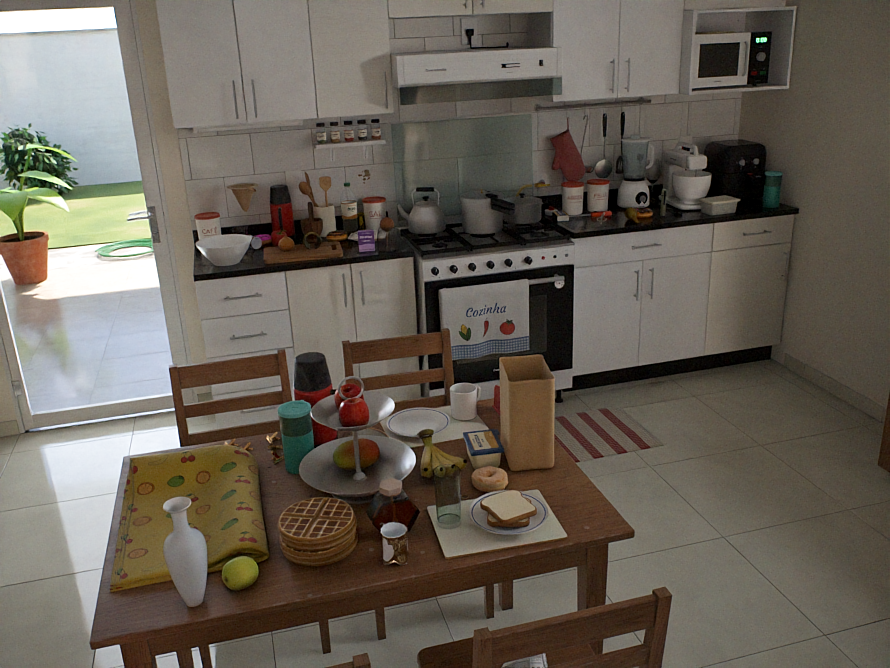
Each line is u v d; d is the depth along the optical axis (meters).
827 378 4.272
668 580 2.908
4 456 3.988
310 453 2.169
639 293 4.253
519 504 1.949
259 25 3.574
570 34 3.954
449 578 1.871
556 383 4.194
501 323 3.904
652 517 3.278
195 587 1.687
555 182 4.542
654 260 4.213
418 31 4.082
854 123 3.870
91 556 3.185
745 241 4.322
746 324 4.501
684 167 4.342
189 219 4.093
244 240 3.812
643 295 4.264
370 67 3.757
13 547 3.262
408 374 2.867
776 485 3.459
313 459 2.160
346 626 2.754
